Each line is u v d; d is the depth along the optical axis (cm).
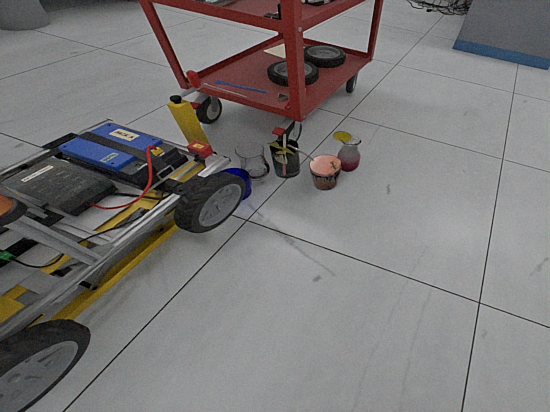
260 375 55.9
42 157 68.1
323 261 73.9
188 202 60.5
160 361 55.8
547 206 95.8
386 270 73.9
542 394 58.3
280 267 71.6
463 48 185.0
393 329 64.1
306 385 55.5
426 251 79.0
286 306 65.3
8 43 135.2
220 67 109.1
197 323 61.1
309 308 65.5
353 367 58.3
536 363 62.2
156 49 145.8
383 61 163.3
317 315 64.6
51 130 97.4
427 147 111.7
